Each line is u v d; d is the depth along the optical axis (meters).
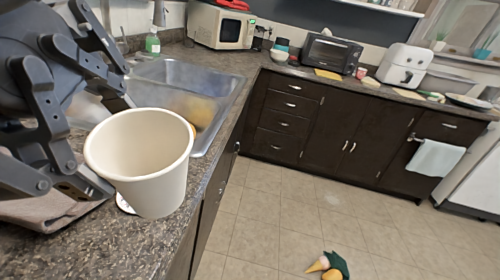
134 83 0.979
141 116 0.227
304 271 1.437
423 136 1.924
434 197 2.261
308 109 1.937
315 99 1.903
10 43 0.138
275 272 1.390
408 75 1.897
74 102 0.777
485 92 2.117
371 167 2.105
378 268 1.582
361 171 2.136
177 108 1.004
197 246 0.937
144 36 1.314
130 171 0.252
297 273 1.417
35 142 0.147
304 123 1.997
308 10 2.165
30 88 0.137
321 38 1.895
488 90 2.102
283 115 1.988
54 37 0.152
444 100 1.808
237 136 1.530
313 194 2.058
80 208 0.397
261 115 2.013
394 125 1.911
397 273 1.587
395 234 1.879
